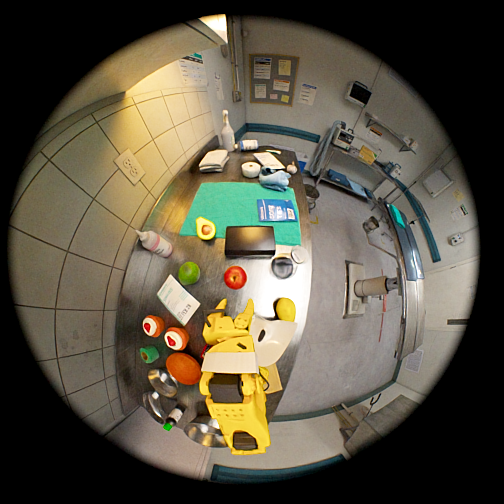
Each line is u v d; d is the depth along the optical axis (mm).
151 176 305
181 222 440
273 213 405
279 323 269
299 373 784
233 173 538
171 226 436
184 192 508
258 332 264
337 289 1120
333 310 1035
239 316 158
